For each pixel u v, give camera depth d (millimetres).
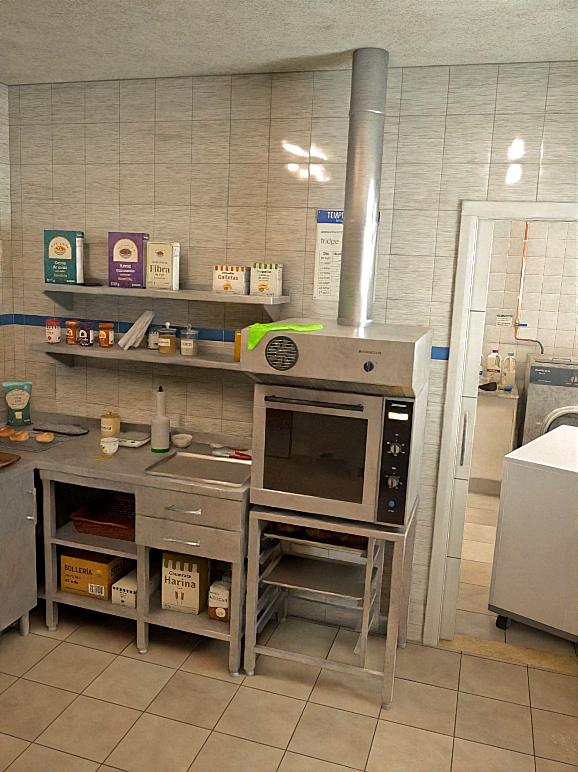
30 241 3566
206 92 3139
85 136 3369
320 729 2596
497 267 5682
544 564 3176
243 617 3024
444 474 3063
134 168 3313
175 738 2510
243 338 2488
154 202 3309
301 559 3145
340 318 2842
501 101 2759
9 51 2879
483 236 2915
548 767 2442
